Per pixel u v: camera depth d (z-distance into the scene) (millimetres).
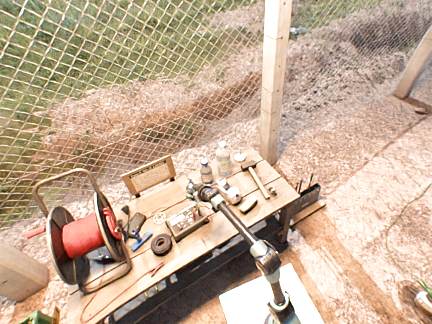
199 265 1599
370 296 1658
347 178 2295
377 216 2020
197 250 1296
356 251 1841
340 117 2902
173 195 1545
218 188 1516
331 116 2725
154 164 1467
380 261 1792
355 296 1657
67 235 1104
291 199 1470
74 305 1177
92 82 3856
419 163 2369
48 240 1008
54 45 4731
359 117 2880
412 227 1953
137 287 1195
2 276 1614
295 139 2695
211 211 1449
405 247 1855
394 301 1649
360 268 1764
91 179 1123
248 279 1752
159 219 1436
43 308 1762
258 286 1273
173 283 1537
